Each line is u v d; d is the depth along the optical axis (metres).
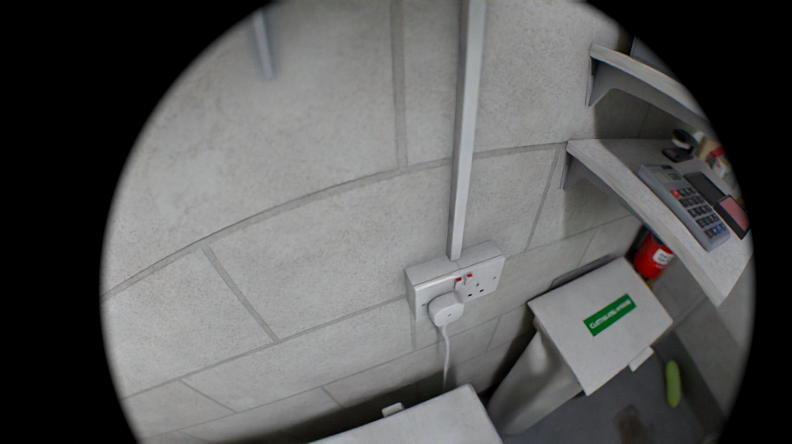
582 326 0.654
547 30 0.206
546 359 0.751
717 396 1.085
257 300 0.342
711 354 1.125
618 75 0.236
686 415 1.296
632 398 1.416
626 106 0.328
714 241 0.229
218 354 0.380
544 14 0.188
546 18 0.193
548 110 0.298
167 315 0.277
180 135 0.156
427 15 0.170
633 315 0.669
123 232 0.176
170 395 0.394
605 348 0.617
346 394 0.707
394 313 0.506
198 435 0.569
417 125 0.260
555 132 0.331
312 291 0.378
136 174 0.151
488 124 0.289
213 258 0.263
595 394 1.453
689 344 1.288
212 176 0.201
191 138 0.164
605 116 0.333
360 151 0.258
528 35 0.208
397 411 0.658
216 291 0.297
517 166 0.357
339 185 0.278
